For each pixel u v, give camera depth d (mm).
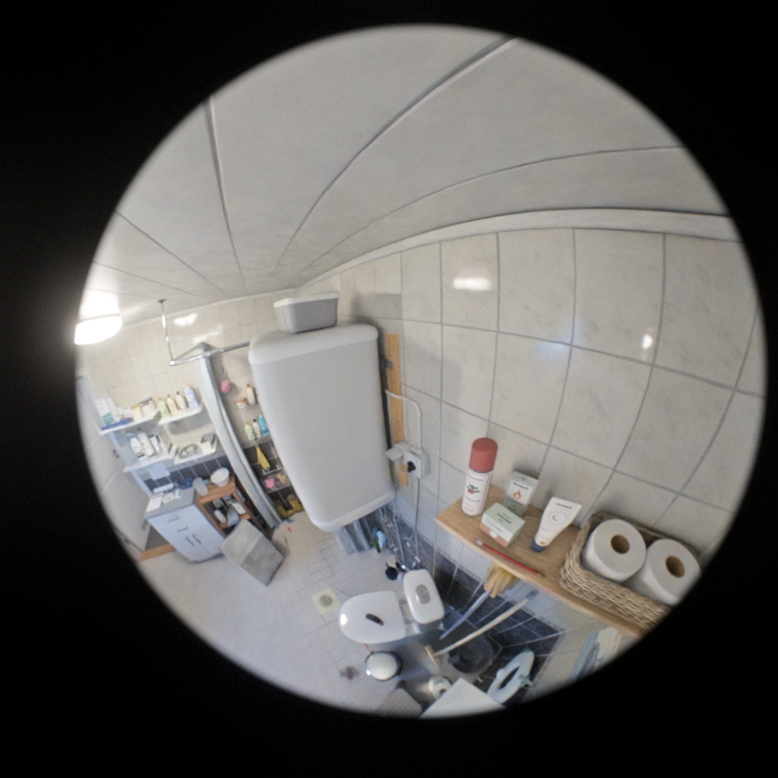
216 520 1171
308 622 819
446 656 668
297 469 559
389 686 458
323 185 202
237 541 986
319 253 598
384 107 87
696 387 154
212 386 1150
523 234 323
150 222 104
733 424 103
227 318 1261
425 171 198
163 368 919
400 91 72
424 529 902
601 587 157
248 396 1456
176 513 813
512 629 568
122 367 644
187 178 84
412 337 629
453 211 340
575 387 326
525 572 269
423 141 136
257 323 1456
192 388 1080
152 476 836
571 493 351
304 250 523
